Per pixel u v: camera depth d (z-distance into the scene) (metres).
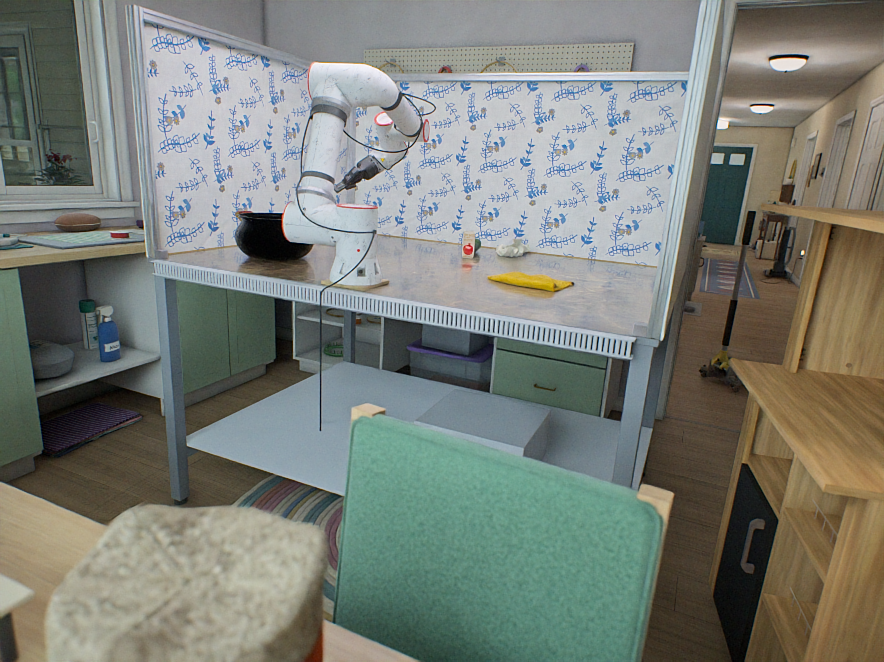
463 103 2.544
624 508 0.638
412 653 0.784
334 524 2.062
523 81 2.414
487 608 0.723
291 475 1.927
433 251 2.418
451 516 0.730
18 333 2.081
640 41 2.799
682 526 2.194
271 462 2.001
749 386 1.434
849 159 6.089
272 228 1.898
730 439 2.969
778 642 1.435
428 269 1.987
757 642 1.448
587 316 1.461
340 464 2.016
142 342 2.772
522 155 2.490
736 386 3.623
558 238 2.506
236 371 3.120
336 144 1.667
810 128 9.392
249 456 2.032
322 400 2.542
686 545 2.081
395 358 3.351
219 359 2.989
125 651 0.344
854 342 1.541
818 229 1.480
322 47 3.511
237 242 1.942
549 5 2.931
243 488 2.259
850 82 6.562
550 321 1.388
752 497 1.518
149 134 1.788
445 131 2.606
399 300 1.519
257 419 2.320
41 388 2.284
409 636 0.783
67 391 2.867
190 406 2.956
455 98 2.553
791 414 1.263
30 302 2.646
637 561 0.635
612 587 0.650
